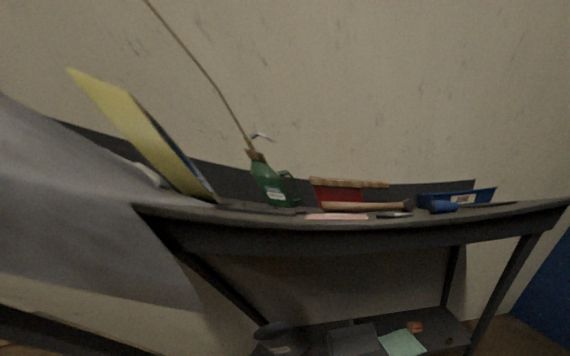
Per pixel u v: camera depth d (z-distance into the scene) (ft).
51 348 1.552
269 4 1.690
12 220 1.020
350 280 3.179
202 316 3.112
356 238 1.302
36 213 1.006
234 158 2.030
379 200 2.435
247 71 1.796
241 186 2.134
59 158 1.116
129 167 1.353
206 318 3.149
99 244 1.081
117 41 1.724
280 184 1.889
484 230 1.525
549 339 4.286
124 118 1.197
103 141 1.940
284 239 1.216
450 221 1.327
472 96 2.149
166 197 1.324
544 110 2.420
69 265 1.136
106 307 2.844
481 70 2.080
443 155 2.344
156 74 1.785
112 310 2.879
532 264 4.101
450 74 2.027
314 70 1.833
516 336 4.409
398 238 1.376
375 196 2.397
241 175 2.086
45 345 1.532
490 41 2.013
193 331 3.287
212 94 1.836
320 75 1.849
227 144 1.979
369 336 3.269
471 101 2.166
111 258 1.122
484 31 1.975
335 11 1.740
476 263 3.635
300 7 1.710
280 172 1.900
